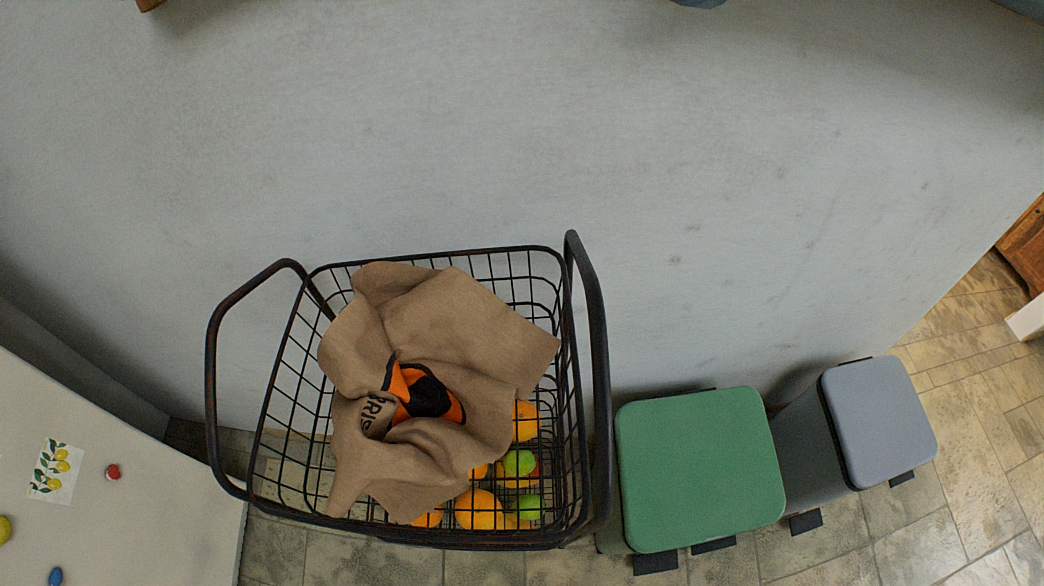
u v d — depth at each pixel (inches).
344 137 13.83
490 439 12.56
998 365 35.36
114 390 37.98
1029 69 6.61
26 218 13.82
